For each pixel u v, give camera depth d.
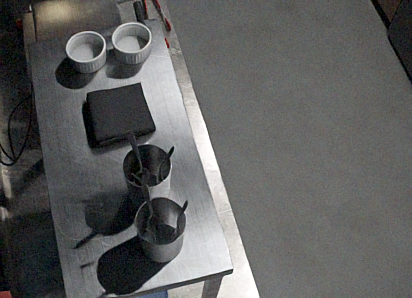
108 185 1.122
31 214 1.545
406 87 2.964
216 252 1.066
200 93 2.873
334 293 2.403
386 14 3.068
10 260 1.436
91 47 1.277
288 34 3.094
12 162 1.488
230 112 2.827
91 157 1.150
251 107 2.847
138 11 1.680
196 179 1.138
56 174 1.128
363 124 2.833
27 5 1.666
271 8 3.182
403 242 2.531
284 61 3.000
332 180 2.671
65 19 1.644
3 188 1.566
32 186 1.587
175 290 1.465
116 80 1.245
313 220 2.567
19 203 1.559
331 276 2.441
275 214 2.573
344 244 2.516
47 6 1.662
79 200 1.103
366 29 3.148
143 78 1.251
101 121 1.157
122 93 1.204
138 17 1.671
